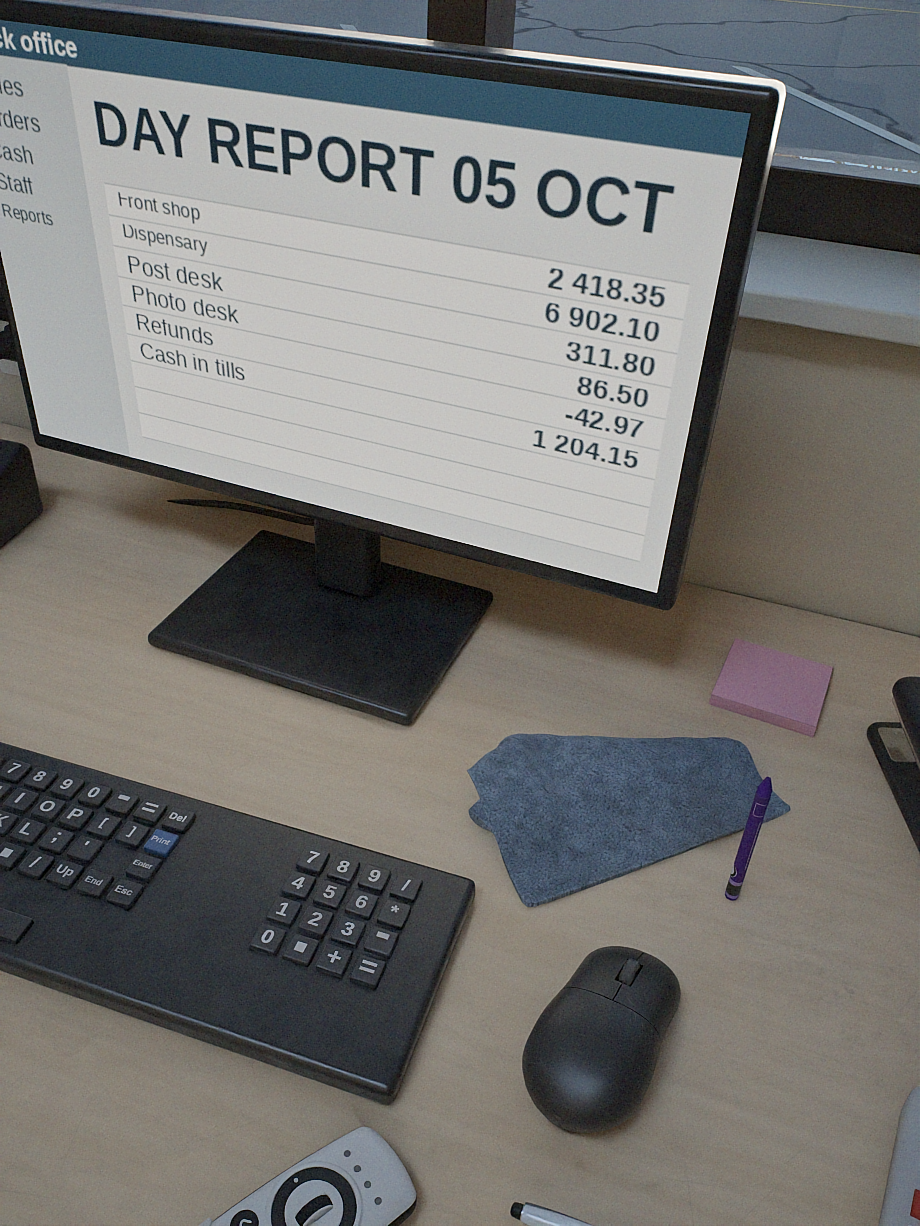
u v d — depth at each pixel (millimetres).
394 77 569
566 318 607
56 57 640
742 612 862
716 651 818
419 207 604
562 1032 513
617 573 690
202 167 643
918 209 787
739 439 811
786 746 735
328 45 575
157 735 716
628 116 535
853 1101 527
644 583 687
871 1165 502
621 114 535
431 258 618
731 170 530
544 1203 481
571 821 655
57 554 885
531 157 564
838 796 698
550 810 652
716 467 830
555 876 627
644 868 641
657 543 666
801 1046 550
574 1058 502
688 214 550
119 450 803
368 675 758
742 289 576
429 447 692
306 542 896
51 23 630
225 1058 531
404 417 687
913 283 747
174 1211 471
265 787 682
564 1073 499
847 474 796
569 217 574
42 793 648
